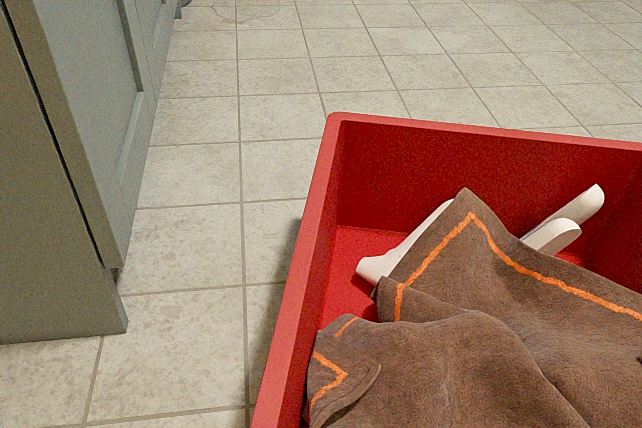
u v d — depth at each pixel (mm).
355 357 450
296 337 355
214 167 771
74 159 394
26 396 489
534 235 526
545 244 511
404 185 615
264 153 803
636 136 883
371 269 577
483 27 1226
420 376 418
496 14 1294
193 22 1182
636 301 473
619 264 568
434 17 1263
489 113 922
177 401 491
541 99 969
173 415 481
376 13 1268
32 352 525
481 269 548
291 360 340
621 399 392
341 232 665
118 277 603
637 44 1184
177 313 568
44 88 353
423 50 1115
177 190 727
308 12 1256
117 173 500
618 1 1404
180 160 781
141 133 593
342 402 406
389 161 596
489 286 540
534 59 1102
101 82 473
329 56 1074
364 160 600
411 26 1214
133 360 522
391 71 1033
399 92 969
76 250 456
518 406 408
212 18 1204
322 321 558
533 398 399
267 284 605
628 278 546
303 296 379
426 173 600
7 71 340
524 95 978
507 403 413
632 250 546
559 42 1176
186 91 940
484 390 425
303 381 441
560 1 1386
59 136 379
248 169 770
